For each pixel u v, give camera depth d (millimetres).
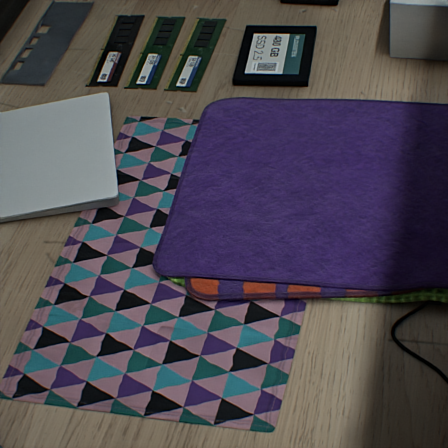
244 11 1196
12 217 957
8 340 854
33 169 1001
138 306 871
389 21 1160
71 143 1023
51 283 898
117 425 784
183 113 1062
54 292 890
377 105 1036
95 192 964
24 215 957
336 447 755
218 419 780
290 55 1110
